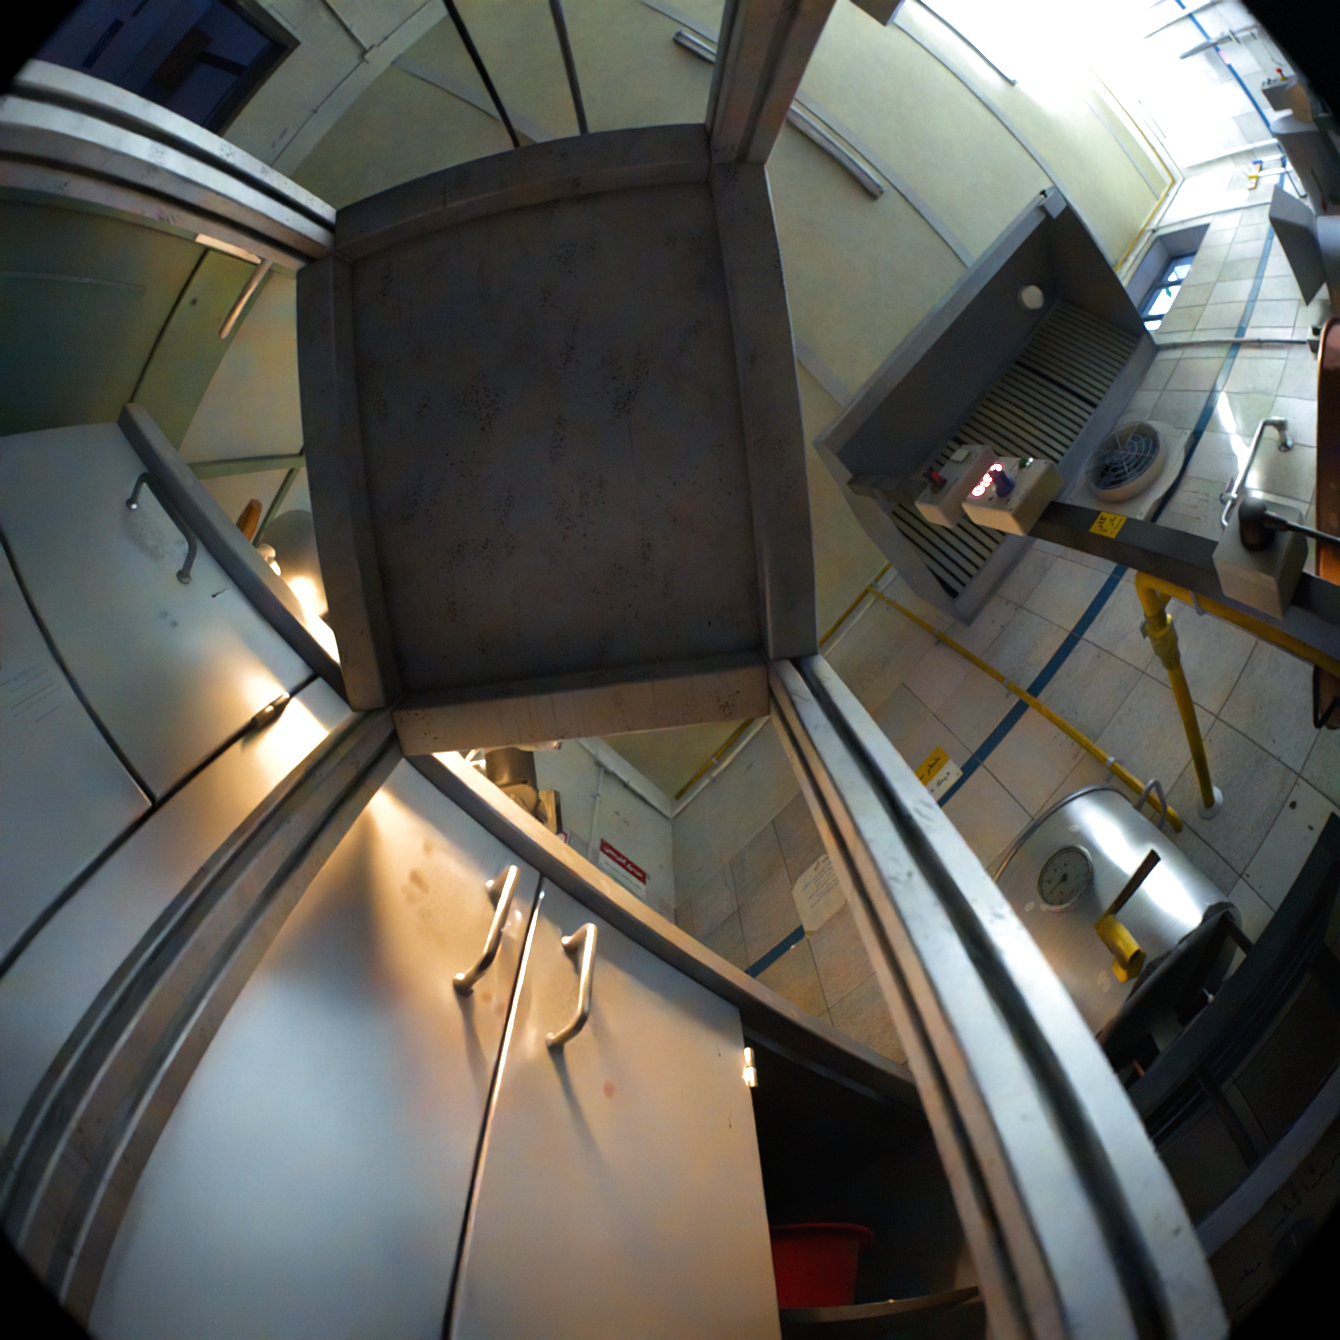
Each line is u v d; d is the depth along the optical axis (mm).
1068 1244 51
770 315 339
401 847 420
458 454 399
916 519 1837
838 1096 649
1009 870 634
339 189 1836
